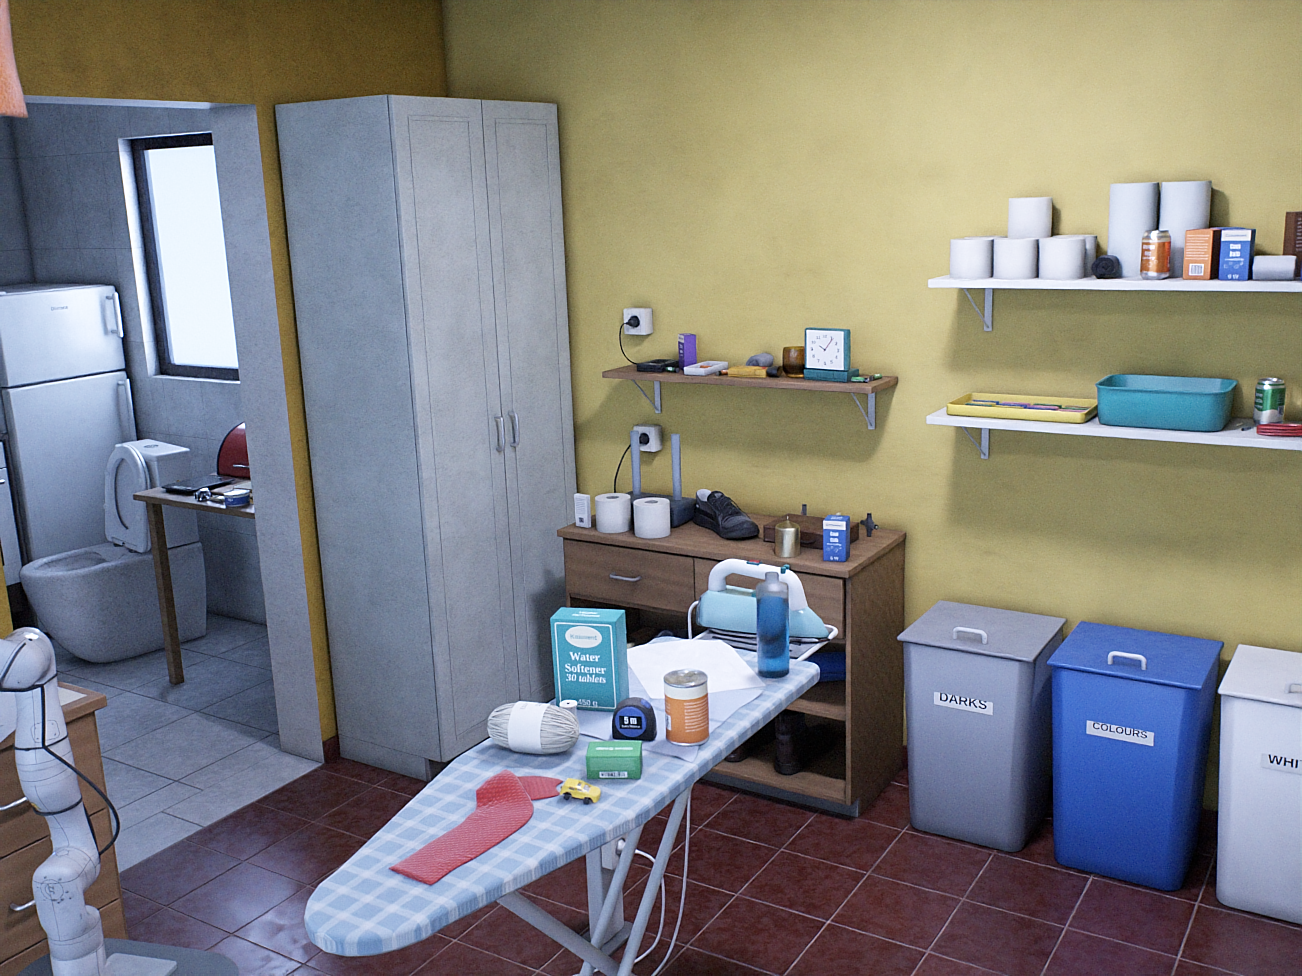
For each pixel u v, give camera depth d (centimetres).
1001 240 315.7
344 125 351.8
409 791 385.8
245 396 389.3
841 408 374.9
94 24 316.0
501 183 382.5
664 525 374.1
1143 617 340.6
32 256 573.0
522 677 415.2
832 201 362.4
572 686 222.8
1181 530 330.4
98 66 317.9
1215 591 329.2
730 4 366.2
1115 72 315.2
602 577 381.9
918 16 338.2
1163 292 320.3
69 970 229.7
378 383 366.1
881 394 367.1
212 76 347.0
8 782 255.6
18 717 224.9
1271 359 310.3
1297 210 300.5
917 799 349.3
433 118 354.7
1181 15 304.7
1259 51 297.6
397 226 349.6
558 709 205.9
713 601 261.9
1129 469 334.2
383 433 369.4
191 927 318.0
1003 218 337.7
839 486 380.7
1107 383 322.7
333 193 359.5
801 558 348.4
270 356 379.4
